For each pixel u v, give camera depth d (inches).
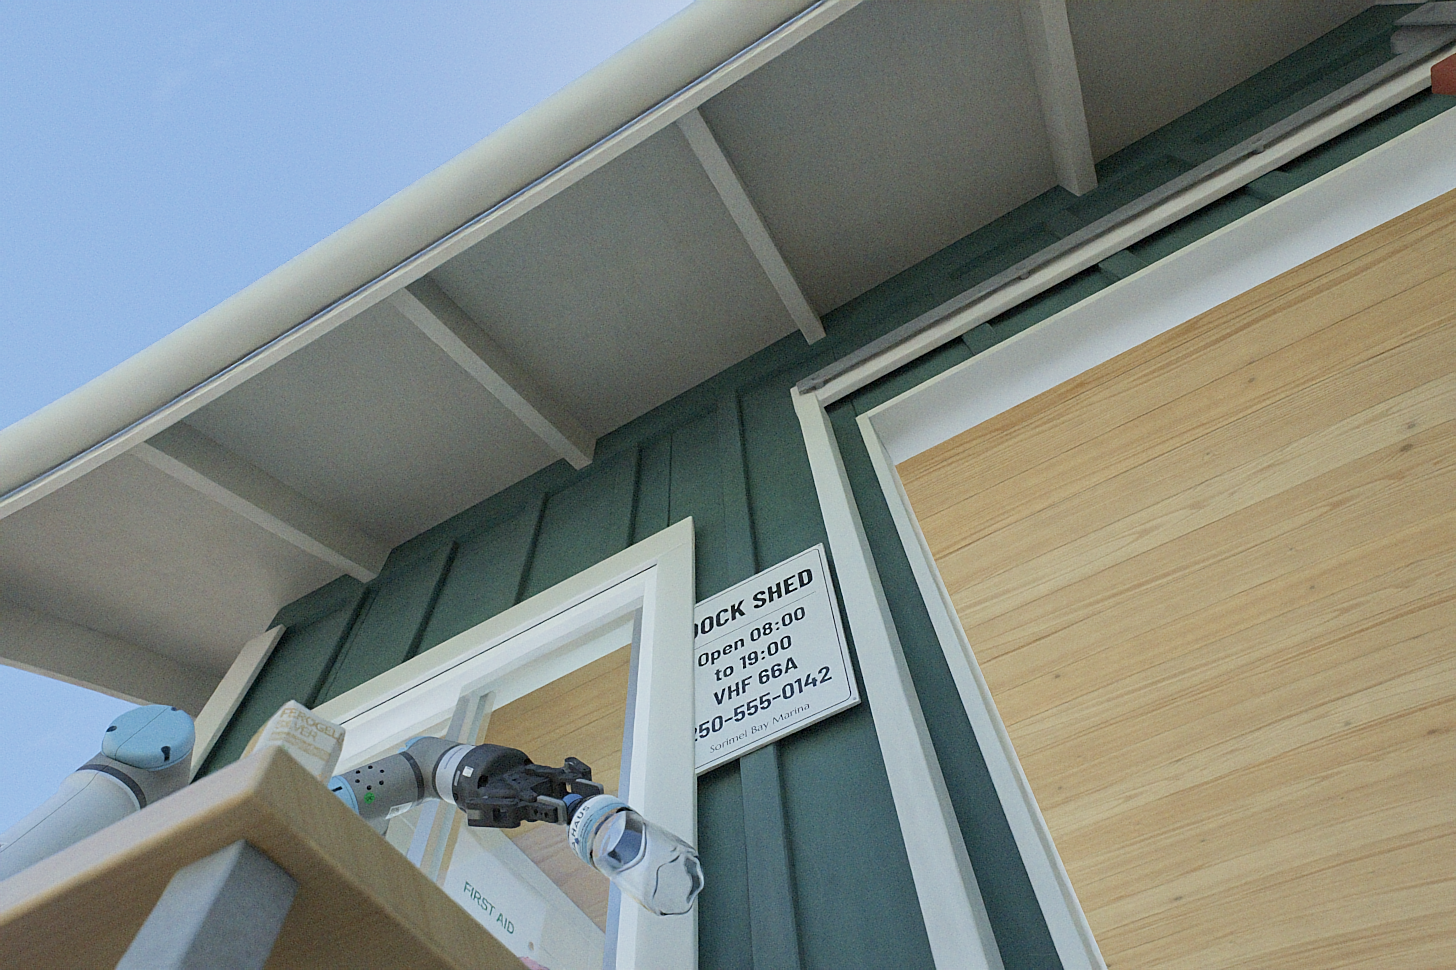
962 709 40.74
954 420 64.56
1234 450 85.87
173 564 87.69
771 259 71.95
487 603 73.86
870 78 67.66
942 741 39.94
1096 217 72.05
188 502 82.45
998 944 32.10
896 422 64.42
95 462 70.48
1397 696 101.40
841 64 66.34
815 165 71.81
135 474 78.85
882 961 33.73
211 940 16.44
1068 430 84.03
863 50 65.98
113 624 91.90
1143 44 71.11
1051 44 64.35
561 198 68.81
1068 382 81.73
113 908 18.61
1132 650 96.86
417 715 66.98
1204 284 60.72
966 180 76.29
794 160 71.05
